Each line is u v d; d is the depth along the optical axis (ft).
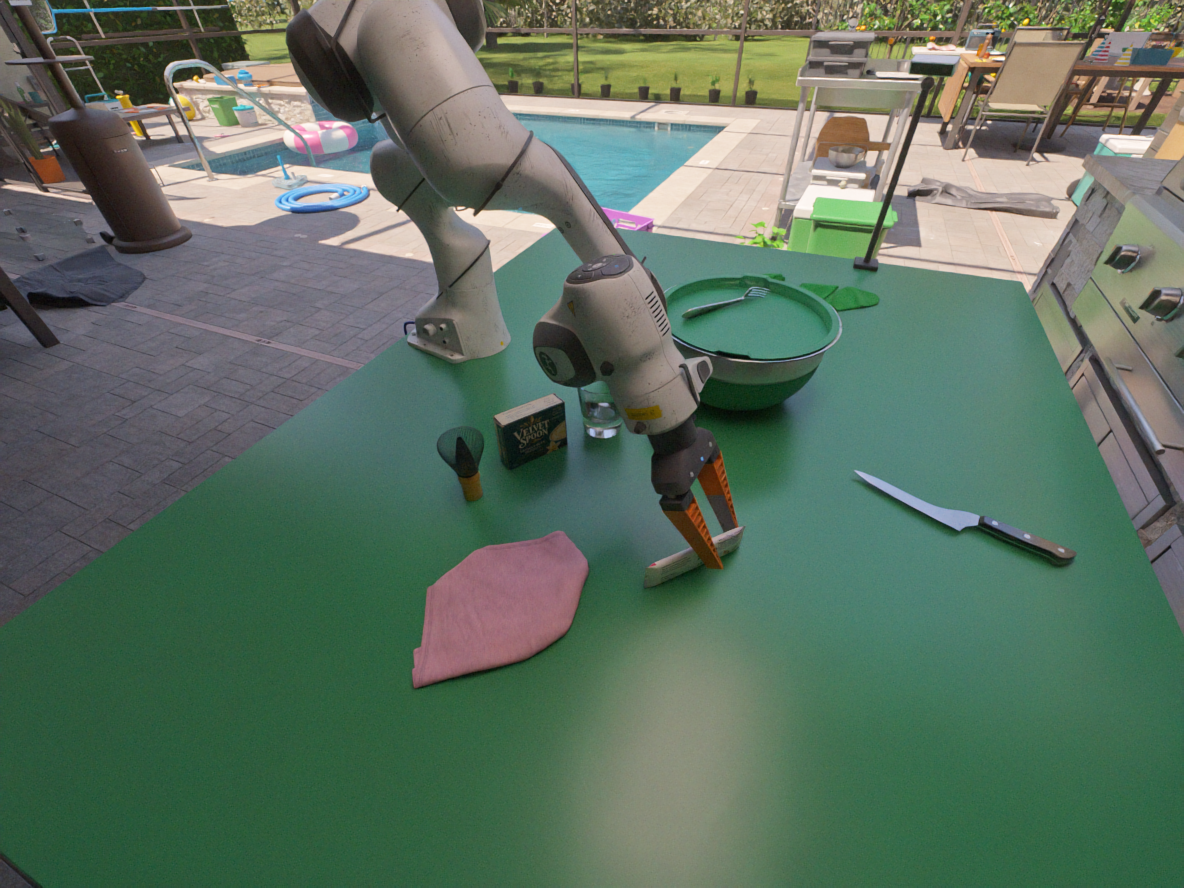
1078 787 1.581
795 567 2.194
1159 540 2.792
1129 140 11.878
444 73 1.544
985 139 18.739
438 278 3.231
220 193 14.713
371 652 1.932
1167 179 3.609
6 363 7.949
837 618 2.014
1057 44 14.138
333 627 2.011
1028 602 2.057
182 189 15.065
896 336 3.635
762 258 4.716
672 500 1.897
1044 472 2.604
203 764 1.657
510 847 1.486
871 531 2.334
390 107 1.613
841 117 11.711
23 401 7.190
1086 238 4.425
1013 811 1.537
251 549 2.299
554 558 2.228
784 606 2.056
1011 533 2.250
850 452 2.733
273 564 2.237
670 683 1.833
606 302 1.578
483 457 2.737
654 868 1.447
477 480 2.434
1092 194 4.574
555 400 2.634
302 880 1.436
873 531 2.334
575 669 1.875
